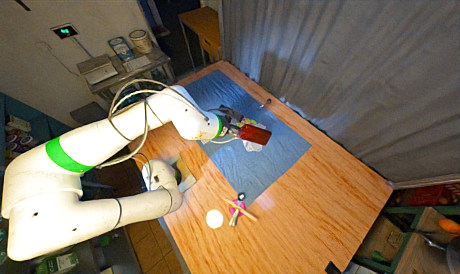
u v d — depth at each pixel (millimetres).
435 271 735
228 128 577
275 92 1307
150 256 1427
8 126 1474
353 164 986
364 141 905
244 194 897
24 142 1377
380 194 889
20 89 1497
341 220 822
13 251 270
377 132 814
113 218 415
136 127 435
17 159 350
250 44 1207
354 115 863
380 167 931
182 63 2993
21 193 310
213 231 803
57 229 308
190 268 726
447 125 598
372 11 579
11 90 1463
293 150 1042
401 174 848
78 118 1818
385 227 1210
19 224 289
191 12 1958
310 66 895
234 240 782
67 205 343
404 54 579
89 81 1487
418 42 536
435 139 642
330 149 1043
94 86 1514
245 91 1348
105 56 1605
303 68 950
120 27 1664
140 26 1774
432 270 746
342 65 758
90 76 1492
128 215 461
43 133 1580
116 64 1700
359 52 681
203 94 1335
